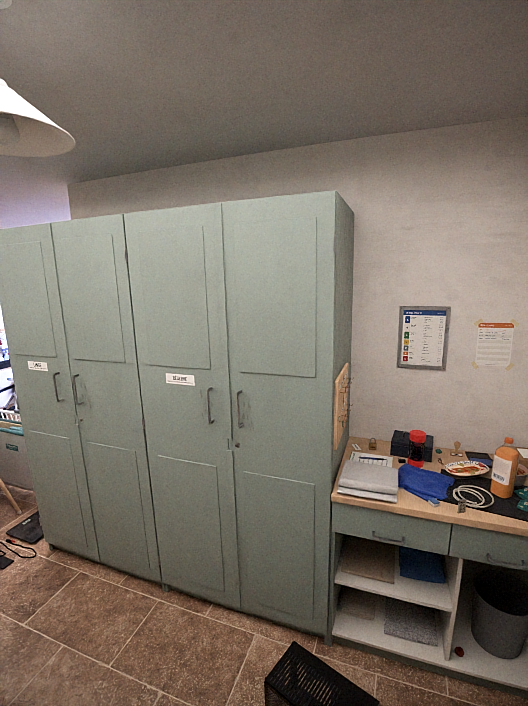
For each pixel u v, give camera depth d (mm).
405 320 1853
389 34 971
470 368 1795
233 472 1708
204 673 1650
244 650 1755
